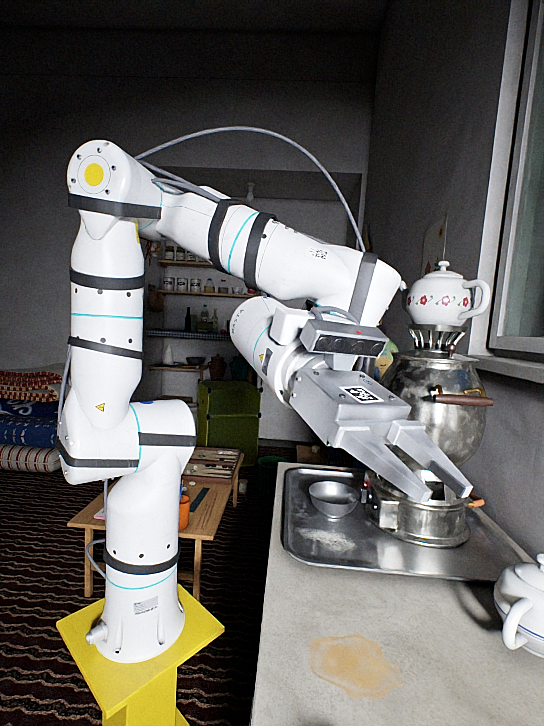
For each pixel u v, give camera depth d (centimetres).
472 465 96.8
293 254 51.5
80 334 53.3
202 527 128.6
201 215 53.5
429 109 149.7
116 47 284.2
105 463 54.3
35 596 131.6
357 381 37.2
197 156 289.6
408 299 74.8
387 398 34.6
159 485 60.7
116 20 274.7
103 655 61.2
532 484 73.2
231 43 278.6
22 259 307.6
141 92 287.1
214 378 358.1
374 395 34.5
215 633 67.1
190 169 295.7
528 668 45.6
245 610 131.1
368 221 265.1
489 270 100.5
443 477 27.7
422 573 59.9
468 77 115.2
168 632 64.3
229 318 366.8
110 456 54.9
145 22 275.0
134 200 51.4
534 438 73.5
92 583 133.7
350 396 32.9
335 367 36.9
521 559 65.4
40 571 144.4
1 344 316.9
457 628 51.2
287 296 55.0
